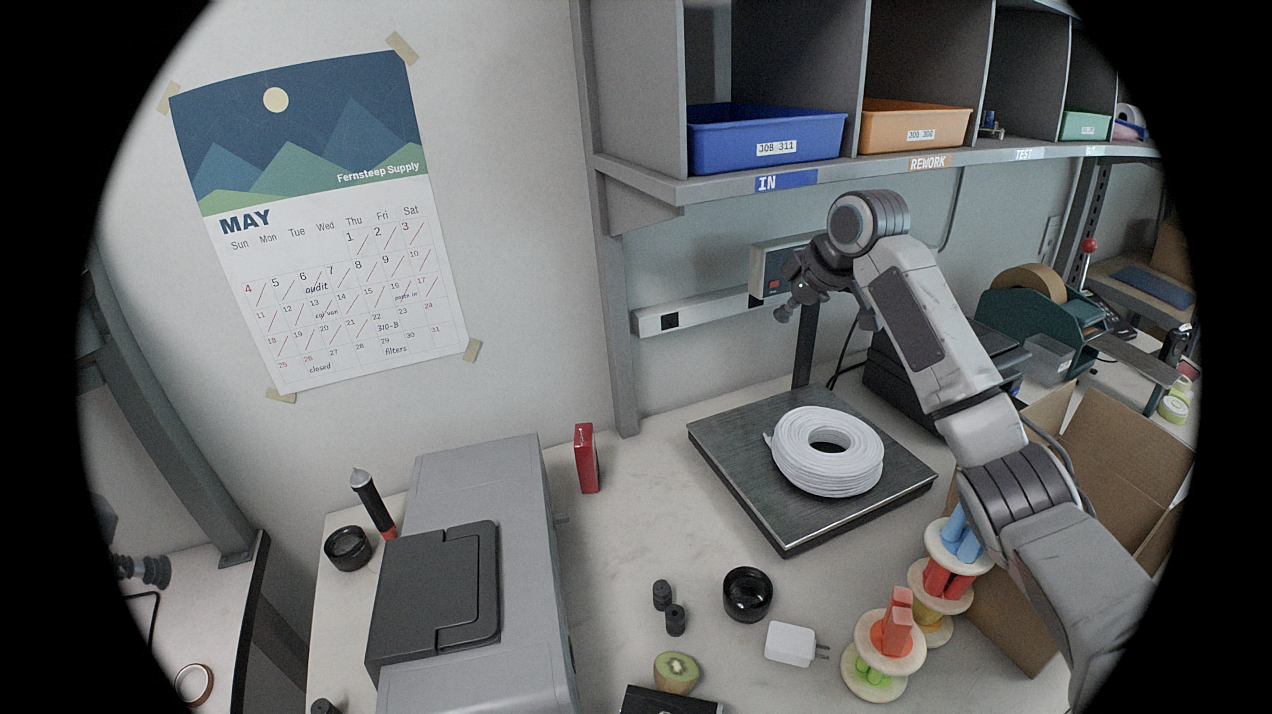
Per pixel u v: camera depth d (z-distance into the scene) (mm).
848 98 517
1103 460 616
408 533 594
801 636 572
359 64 554
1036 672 496
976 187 1071
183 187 533
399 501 839
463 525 583
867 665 529
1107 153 708
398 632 466
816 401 931
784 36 577
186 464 639
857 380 1059
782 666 566
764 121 476
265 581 852
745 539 731
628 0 472
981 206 1109
